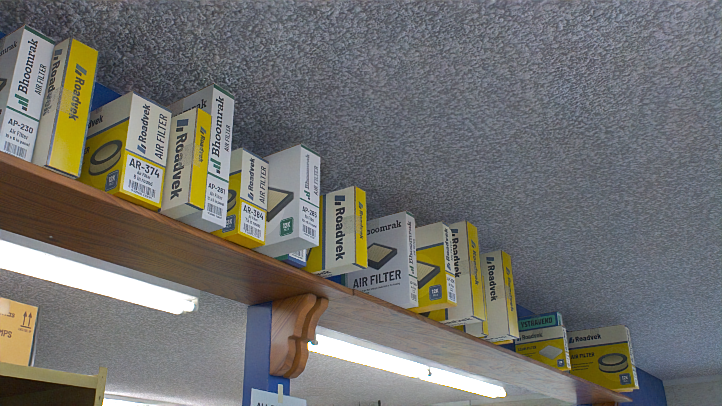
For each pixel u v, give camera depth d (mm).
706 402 5288
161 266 1602
